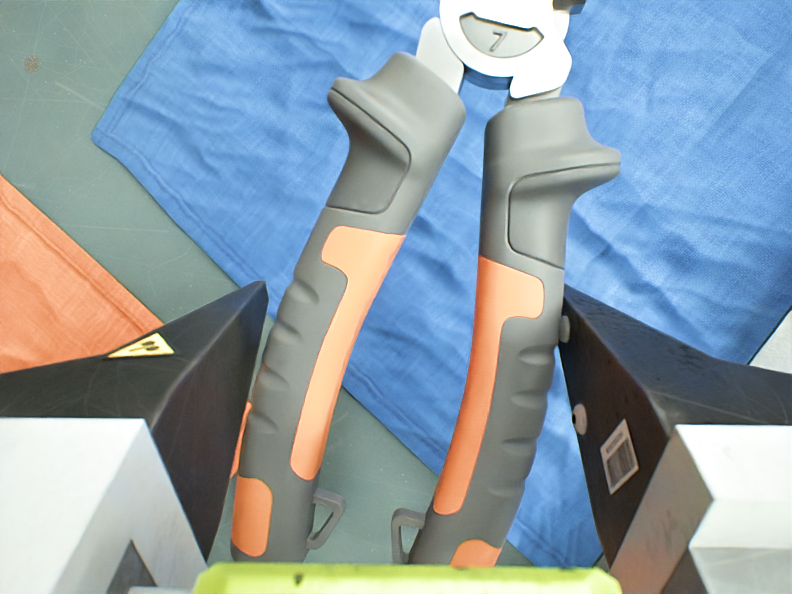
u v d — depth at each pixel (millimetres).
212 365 94
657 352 90
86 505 59
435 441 188
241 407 110
